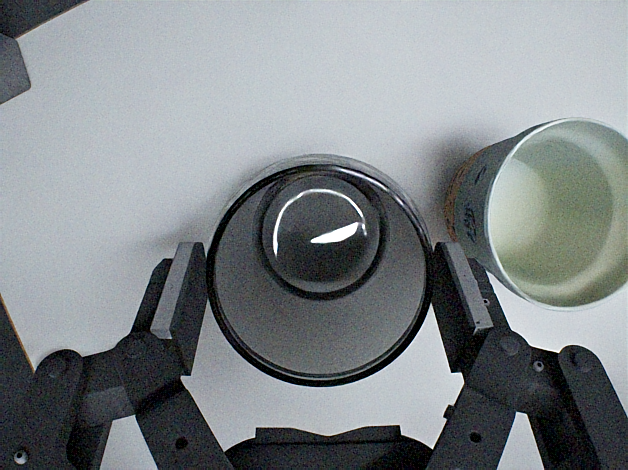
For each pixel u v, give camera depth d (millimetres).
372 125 249
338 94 247
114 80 247
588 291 168
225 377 265
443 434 79
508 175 238
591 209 191
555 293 173
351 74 246
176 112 249
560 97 246
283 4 242
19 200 255
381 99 247
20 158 252
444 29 243
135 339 100
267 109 248
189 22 243
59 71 247
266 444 84
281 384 265
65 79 247
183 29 244
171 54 245
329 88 247
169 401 84
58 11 240
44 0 223
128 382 92
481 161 184
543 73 244
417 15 242
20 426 81
